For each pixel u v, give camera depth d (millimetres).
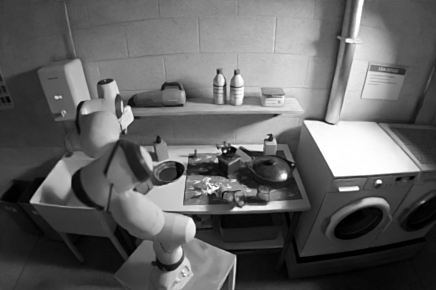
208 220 1694
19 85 1392
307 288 1647
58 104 1307
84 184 501
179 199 1301
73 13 1155
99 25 1216
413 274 1601
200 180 1429
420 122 1643
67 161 1666
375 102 1545
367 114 1604
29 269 1641
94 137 526
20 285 1494
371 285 1595
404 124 1560
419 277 1565
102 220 1362
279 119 1628
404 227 1387
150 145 1739
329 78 1447
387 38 1267
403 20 1187
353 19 1121
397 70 1384
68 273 1681
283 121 1638
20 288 1472
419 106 1517
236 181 1421
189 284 927
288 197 1305
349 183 1144
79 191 497
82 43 1270
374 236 1499
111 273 1736
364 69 1402
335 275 1716
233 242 1657
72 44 1253
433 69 1333
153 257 1031
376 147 1309
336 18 1219
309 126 1510
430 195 1220
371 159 1213
